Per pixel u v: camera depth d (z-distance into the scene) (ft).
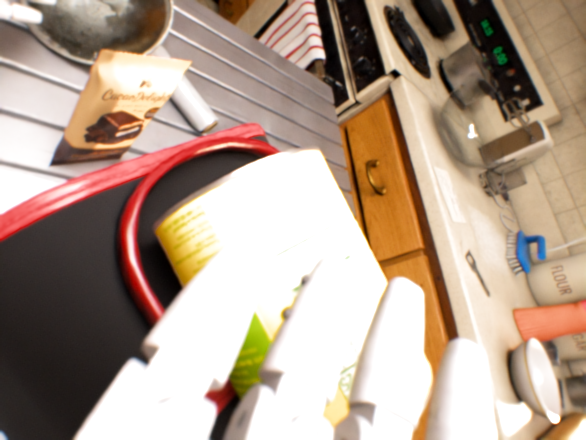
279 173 0.384
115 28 1.462
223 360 0.177
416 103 2.743
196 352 0.170
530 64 3.763
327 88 2.769
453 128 3.268
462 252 2.284
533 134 3.296
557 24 3.845
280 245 0.371
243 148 0.659
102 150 1.169
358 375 0.239
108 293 0.452
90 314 0.441
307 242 0.379
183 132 1.626
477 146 3.706
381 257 2.595
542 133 3.238
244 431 0.173
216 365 0.173
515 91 3.807
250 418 0.177
